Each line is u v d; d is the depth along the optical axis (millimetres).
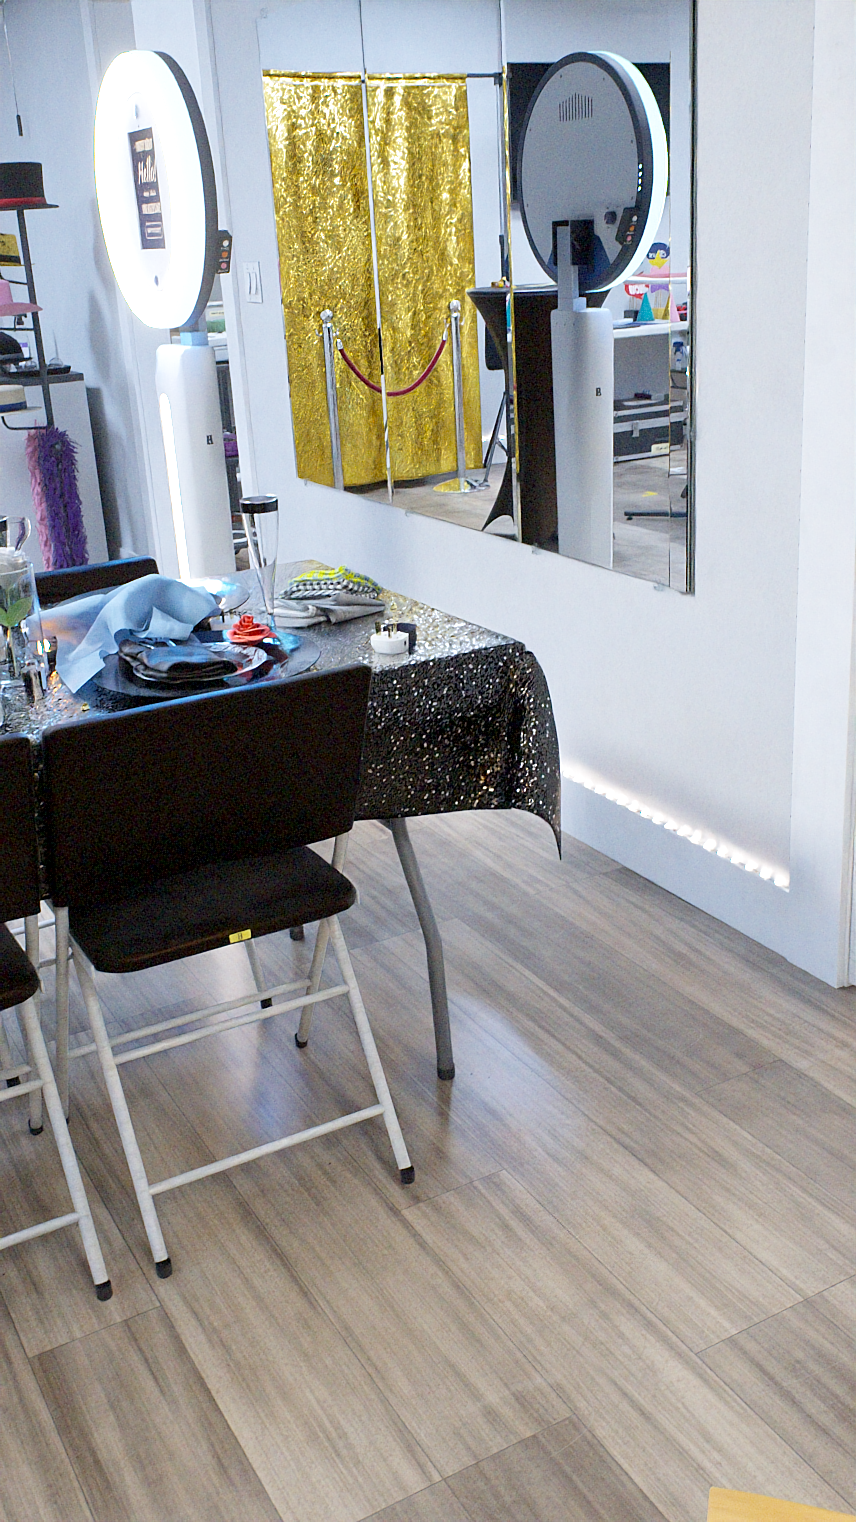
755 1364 1796
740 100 2390
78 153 5458
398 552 3837
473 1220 2084
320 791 2062
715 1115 2290
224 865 2205
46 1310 1960
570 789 3303
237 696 1880
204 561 3414
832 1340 1826
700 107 2476
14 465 5754
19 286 6609
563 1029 2556
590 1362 1815
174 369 3268
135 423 5497
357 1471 1677
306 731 1975
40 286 6304
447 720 2152
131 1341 1895
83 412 5827
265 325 4279
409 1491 1646
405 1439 1717
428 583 3726
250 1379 1821
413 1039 2554
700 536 2723
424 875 3189
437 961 2344
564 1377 1794
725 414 2588
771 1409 1728
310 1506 1635
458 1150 2243
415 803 2197
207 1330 1906
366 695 1996
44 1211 2160
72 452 5505
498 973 2758
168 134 2941
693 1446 1683
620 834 3160
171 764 1891
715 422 2617
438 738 2160
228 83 4141
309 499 4271
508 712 2197
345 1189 2168
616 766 3142
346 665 1970
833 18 2161
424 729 2137
